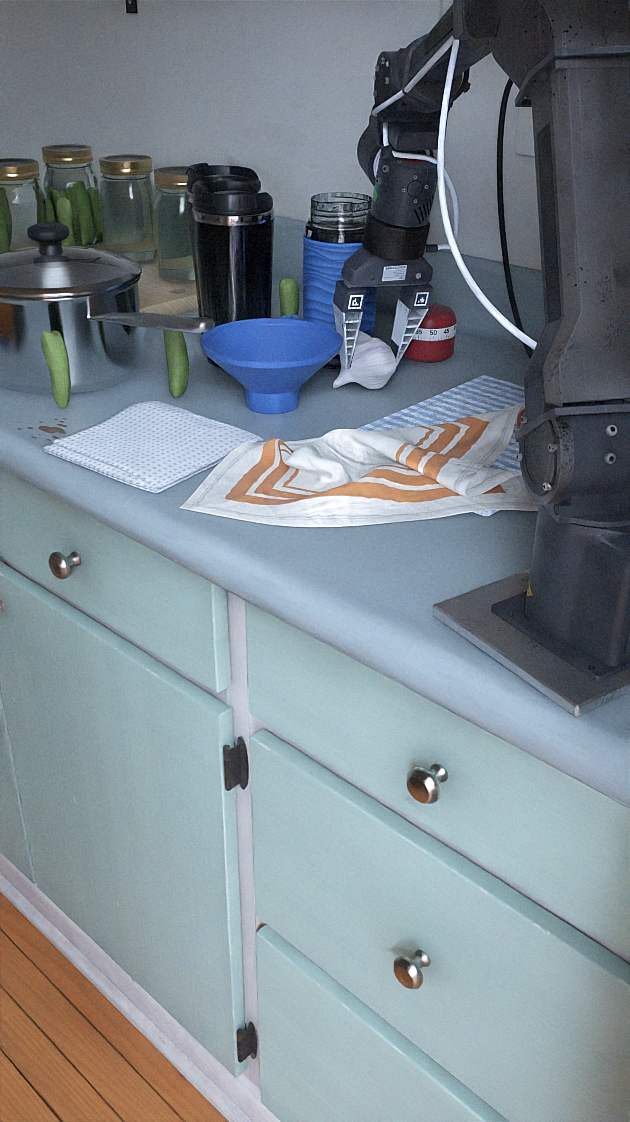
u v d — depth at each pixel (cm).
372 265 96.0
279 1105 113.3
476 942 77.5
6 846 146.2
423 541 77.3
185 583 87.6
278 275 142.1
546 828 67.7
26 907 150.2
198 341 119.2
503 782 68.9
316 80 127.8
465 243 121.2
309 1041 102.7
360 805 82.1
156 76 147.3
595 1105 74.8
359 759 79.4
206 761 96.5
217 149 144.1
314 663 78.9
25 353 101.1
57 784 124.4
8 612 115.8
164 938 118.8
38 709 120.0
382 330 123.6
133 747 106.2
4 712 128.6
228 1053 117.9
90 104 159.8
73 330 100.4
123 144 157.9
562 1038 74.6
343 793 83.3
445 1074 89.4
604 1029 71.0
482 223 118.6
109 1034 133.9
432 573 73.1
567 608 62.3
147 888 117.0
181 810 103.8
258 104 135.8
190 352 115.7
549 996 73.9
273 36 130.0
